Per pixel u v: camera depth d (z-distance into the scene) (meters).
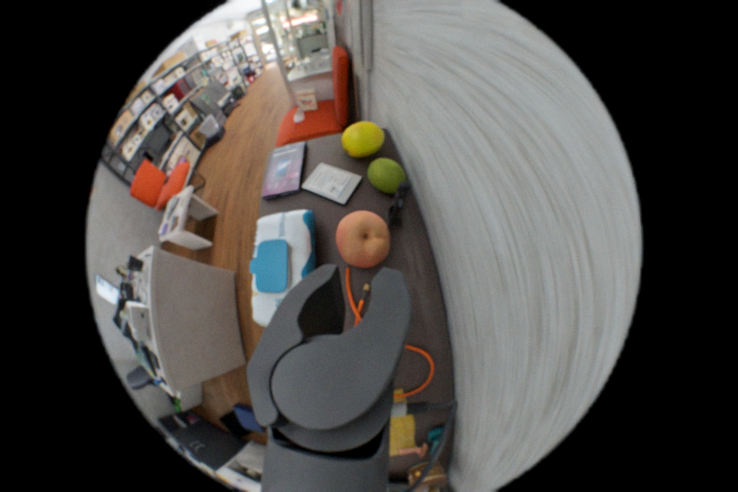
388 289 0.105
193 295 0.609
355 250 0.211
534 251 0.082
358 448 0.053
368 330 0.076
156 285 0.356
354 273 0.271
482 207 0.138
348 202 0.307
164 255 0.441
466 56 0.065
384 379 0.054
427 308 0.251
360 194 0.311
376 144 0.296
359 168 0.330
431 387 0.210
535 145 0.058
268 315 0.206
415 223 0.292
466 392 0.167
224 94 1.481
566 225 0.050
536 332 0.073
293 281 0.217
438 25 0.055
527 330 0.084
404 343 0.069
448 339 0.234
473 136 0.118
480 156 0.119
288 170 0.318
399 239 0.285
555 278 0.061
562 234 0.054
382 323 0.079
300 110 0.786
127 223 0.489
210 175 1.410
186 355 0.402
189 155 1.297
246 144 1.500
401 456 0.152
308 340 0.084
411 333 0.241
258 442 0.586
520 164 0.078
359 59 0.302
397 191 0.208
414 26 0.082
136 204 0.622
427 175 0.243
